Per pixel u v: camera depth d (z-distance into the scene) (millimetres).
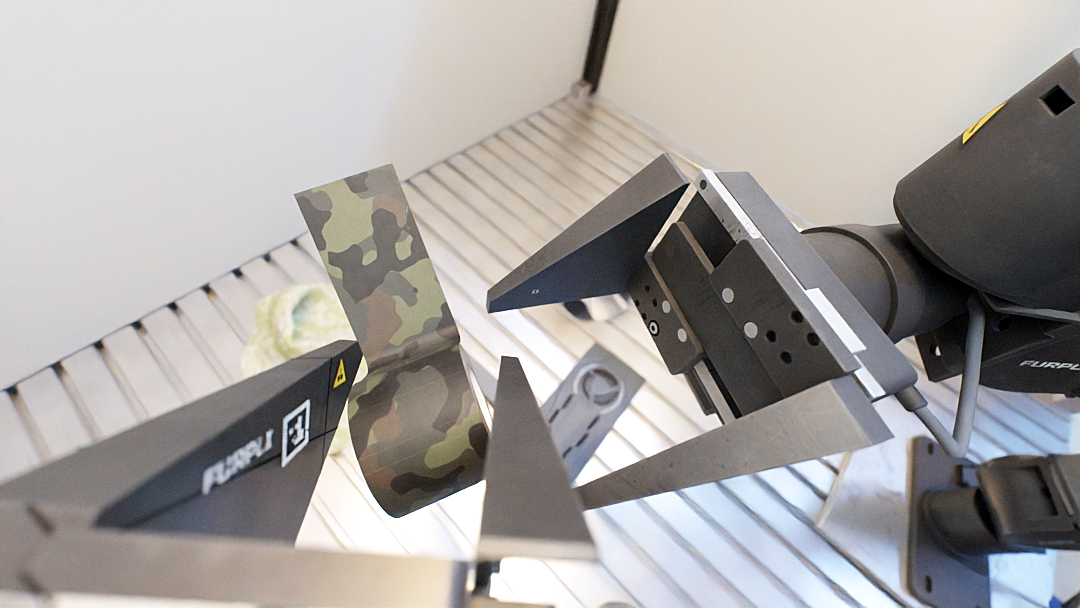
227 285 532
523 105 773
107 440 75
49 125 340
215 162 448
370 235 179
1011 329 184
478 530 63
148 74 364
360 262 179
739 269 147
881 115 583
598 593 401
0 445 409
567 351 549
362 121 548
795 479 483
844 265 160
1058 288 151
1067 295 152
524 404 113
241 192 489
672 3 685
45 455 419
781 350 136
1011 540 377
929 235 158
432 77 585
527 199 683
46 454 420
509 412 106
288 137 489
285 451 107
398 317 184
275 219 544
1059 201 129
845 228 179
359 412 142
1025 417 573
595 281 202
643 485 133
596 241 175
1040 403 585
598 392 485
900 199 169
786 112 661
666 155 171
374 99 540
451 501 429
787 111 659
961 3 477
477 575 78
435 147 675
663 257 190
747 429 125
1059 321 165
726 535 451
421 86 581
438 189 670
